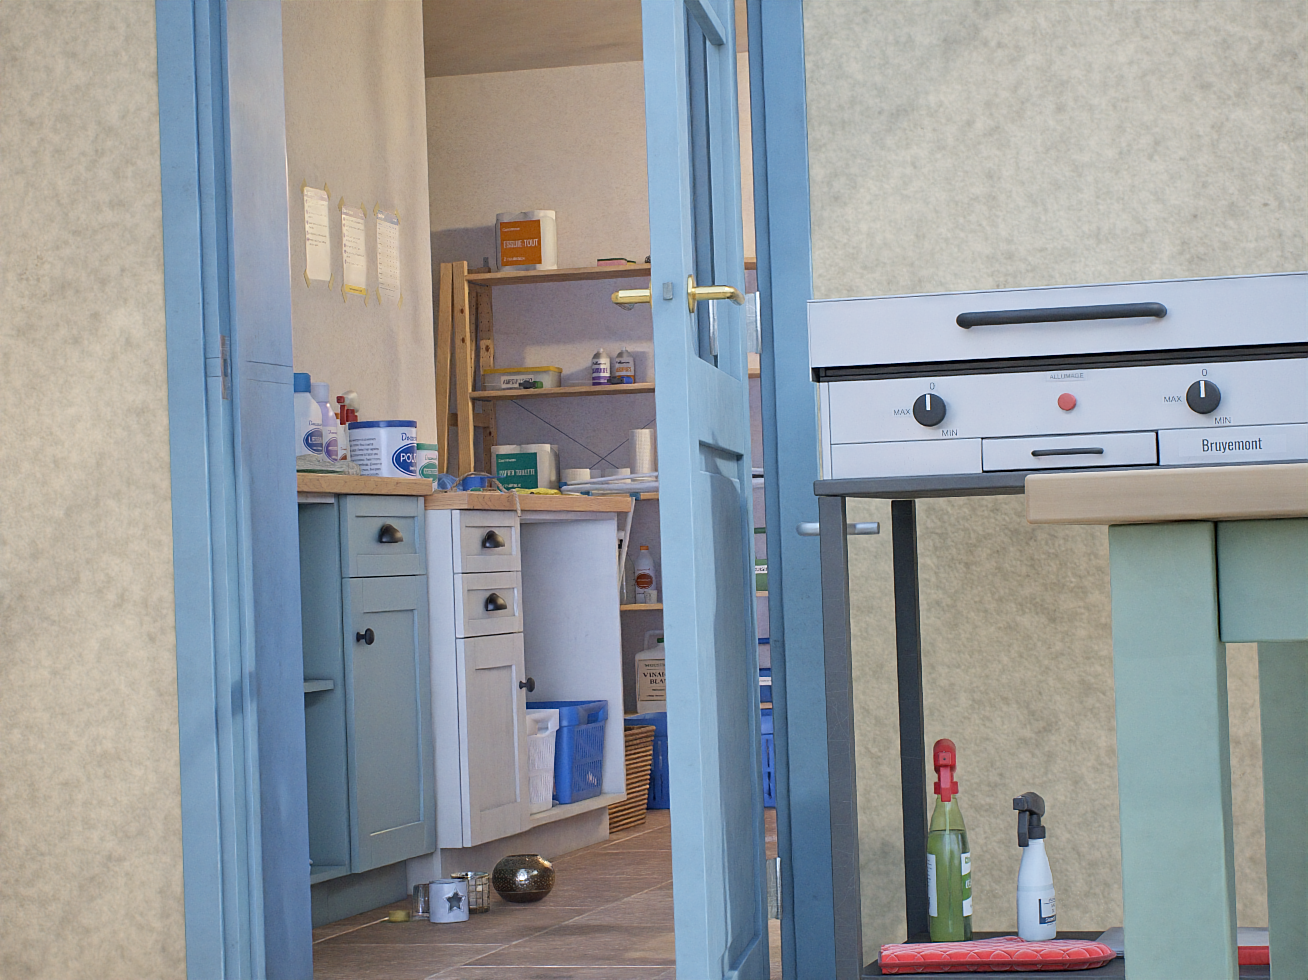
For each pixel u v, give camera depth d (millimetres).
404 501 6741
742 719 4444
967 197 4626
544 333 11517
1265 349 3906
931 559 4634
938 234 4637
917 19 4650
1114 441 3943
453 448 11605
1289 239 4501
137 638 4972
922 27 4648
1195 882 1540
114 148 4994
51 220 5021
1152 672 1547
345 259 7750
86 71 5008
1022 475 3945
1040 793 4586
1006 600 4603
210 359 4945
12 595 5031
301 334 7459
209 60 4952
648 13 3853
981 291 3987
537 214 11332
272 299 5155
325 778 6404
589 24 10624
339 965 5731
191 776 4931
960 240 4628
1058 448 3962
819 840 4661
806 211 4679
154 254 4973
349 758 6411
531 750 7488
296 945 5141
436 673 6933
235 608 4959
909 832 4450
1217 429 3921
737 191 4625
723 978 4105
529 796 7490
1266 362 3906
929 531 4635
